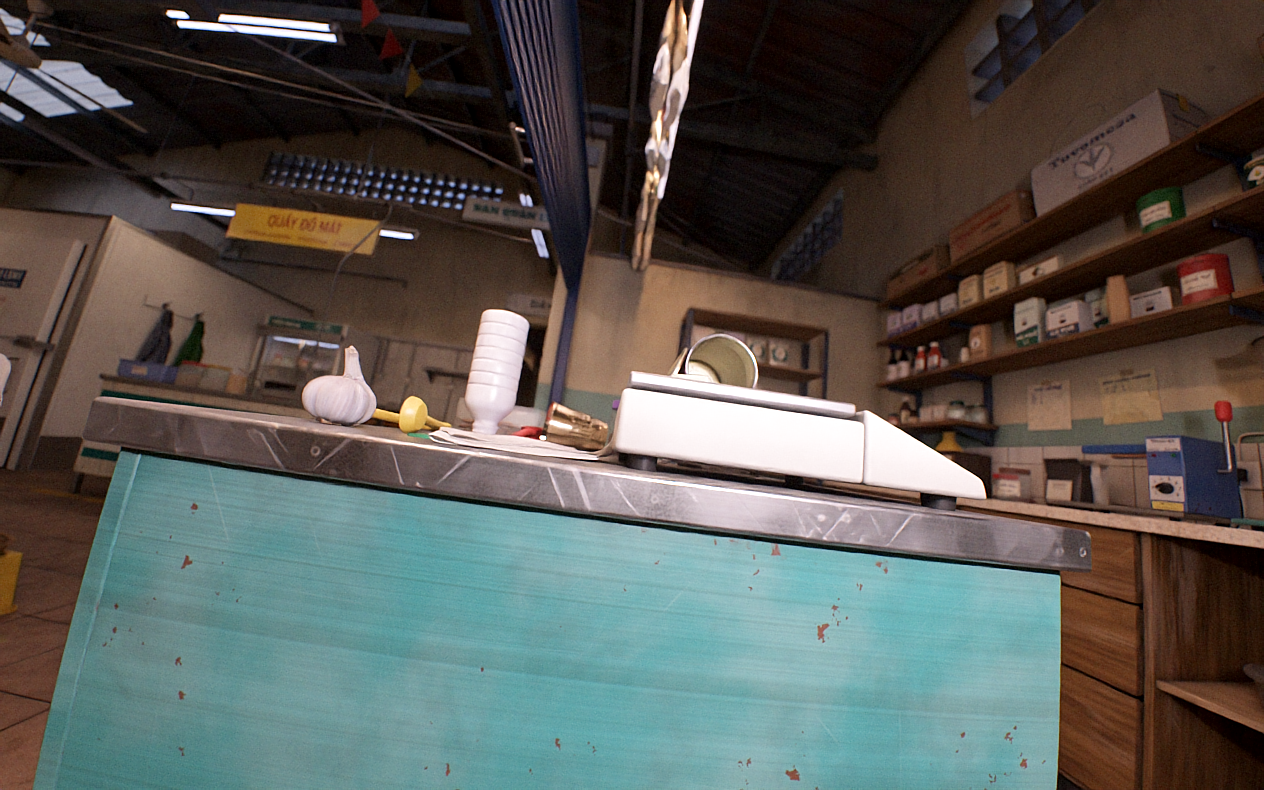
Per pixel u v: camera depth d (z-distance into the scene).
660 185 2.246
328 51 4.764
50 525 1.782
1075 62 1.528
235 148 5.540
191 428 0.215
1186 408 1.103
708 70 3.023
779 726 0.218
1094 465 1.239
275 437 0.217
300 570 0.217
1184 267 1.001
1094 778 0.840
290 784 0.199
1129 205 1.265
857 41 2.580
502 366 0.537
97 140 5.111
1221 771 0.759
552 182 1.585
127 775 0.194
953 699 0.225
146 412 0.215
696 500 0.224
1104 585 0.900
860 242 3.078
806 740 0.217
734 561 0.232
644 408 0.274
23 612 1.100
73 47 2.745
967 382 1.940
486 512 0.228
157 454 0.222
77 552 1.564
